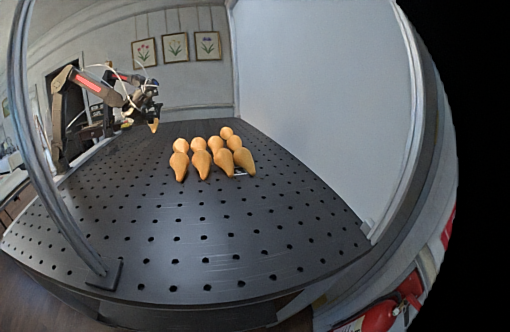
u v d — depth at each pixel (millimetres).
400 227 190
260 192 395
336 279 247
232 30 947
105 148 864
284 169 485
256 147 670
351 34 147
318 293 288
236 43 1004
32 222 318
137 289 200
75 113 3679
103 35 1895
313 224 273
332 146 348
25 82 83
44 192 124
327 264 187
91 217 352
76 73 428
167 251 267
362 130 228
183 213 355
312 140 442
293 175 448
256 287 190
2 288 447
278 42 483
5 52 935
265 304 573
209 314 575
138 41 2015
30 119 101
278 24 425
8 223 1311
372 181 210
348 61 203
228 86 2434
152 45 2070
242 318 532
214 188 431
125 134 1115
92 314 493
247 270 219
